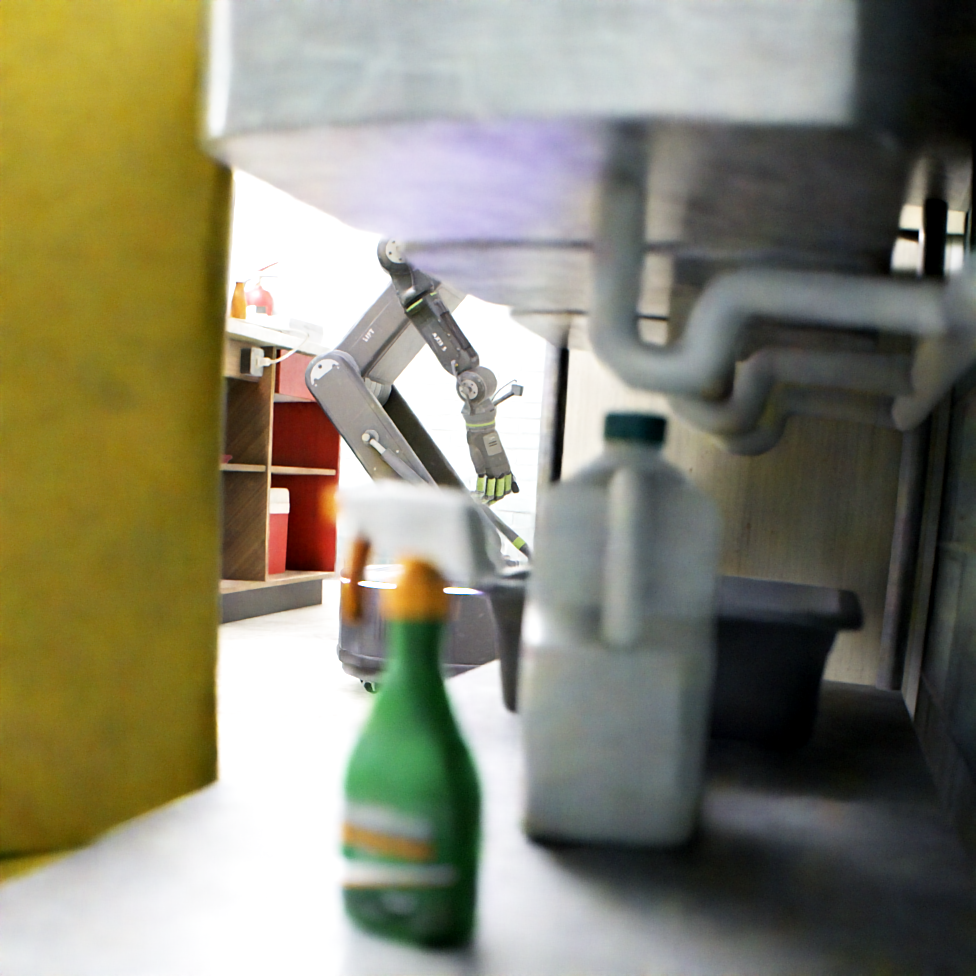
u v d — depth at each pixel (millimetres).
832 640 1114
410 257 974
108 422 928
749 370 1054
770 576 1723
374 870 594
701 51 529
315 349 3588
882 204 668
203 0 581
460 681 1413
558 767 772
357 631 2319
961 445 1436
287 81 581
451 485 2479
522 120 571
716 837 830
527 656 762
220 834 764
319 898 660
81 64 801
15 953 558
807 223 745
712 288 712
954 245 1484
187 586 1002
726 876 746
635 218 706
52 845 1041
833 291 690
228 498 3581
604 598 743
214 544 1004
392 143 623
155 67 822
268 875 692
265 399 3441
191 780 1064
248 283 4862
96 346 901
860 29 505
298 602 4003
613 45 537
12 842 1027
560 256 943
